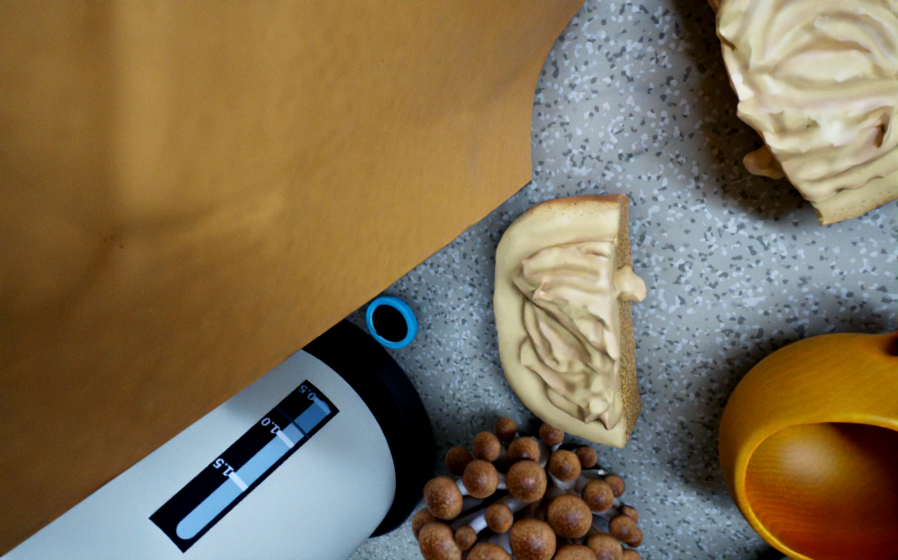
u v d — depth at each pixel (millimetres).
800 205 252
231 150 97
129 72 76
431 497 300
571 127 283
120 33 73
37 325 81
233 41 88
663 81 258
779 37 193
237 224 107
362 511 356
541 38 242
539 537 272
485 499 343
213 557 279
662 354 306
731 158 257
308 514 320
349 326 387
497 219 318
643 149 272
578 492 330
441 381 378
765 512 259
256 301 123
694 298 288
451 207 213
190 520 280
